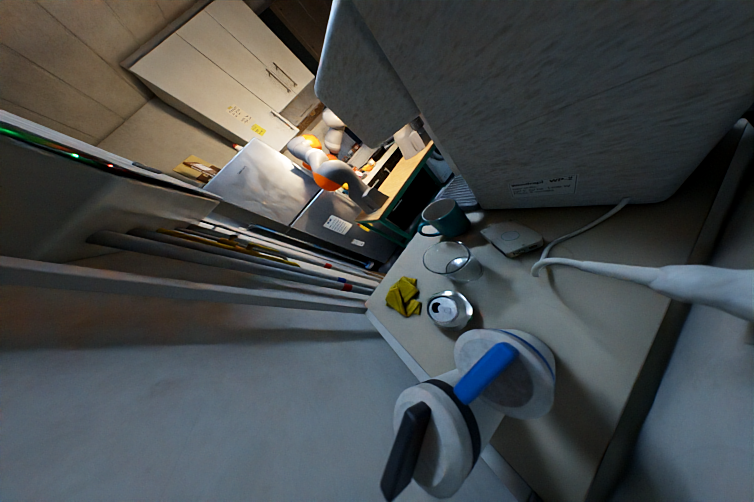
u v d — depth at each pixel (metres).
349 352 0.306
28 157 0.177
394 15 0.124
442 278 0.320
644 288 0.160
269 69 1.129
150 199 0.279
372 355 0.326
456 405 0.111
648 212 0.188
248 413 0.157
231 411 0.153
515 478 0.147
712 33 0.085
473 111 0.167
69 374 0.134
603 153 0.156
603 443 0.131
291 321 0.326
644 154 0.144
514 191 0.252
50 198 0.191
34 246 0.194
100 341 0.164
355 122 0.248
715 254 0.154
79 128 0.893
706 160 0.182
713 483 0.077
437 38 0.127
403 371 0.316
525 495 0.140
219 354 0.201
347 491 0.134
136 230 0.298
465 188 0.402
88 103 0.853
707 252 0.167
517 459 0.152
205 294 0.224
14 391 0.115
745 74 0.092
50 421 0.110
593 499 0.145
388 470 0.085
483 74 0.136
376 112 0.215
